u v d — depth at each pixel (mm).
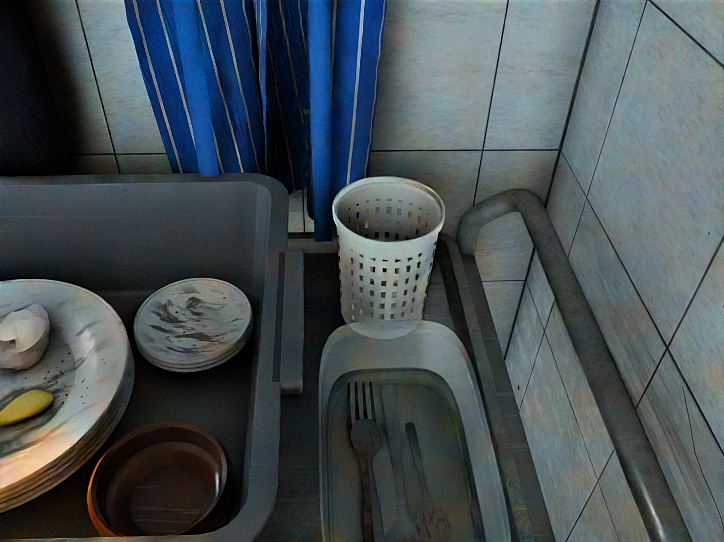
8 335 535
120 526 434
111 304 648
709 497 452
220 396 567
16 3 524
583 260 671
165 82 581
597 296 638
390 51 642
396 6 612
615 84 588
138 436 472
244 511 356
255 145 626
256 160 636
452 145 719
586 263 664
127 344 550
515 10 621
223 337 590
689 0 465
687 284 478
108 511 441
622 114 576
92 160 706
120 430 538
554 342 761
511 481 501
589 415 662
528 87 676
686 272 479
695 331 468
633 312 563
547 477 791
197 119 562
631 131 560
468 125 703
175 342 590
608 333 614
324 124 571
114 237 623
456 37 636
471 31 632
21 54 545
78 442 477
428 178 747
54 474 471
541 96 684
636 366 559
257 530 348
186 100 595
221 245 635
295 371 431
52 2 591
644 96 535
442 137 711
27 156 604
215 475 465
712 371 448
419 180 748
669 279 503
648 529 412
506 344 951
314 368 599
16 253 627
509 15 624
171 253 637
